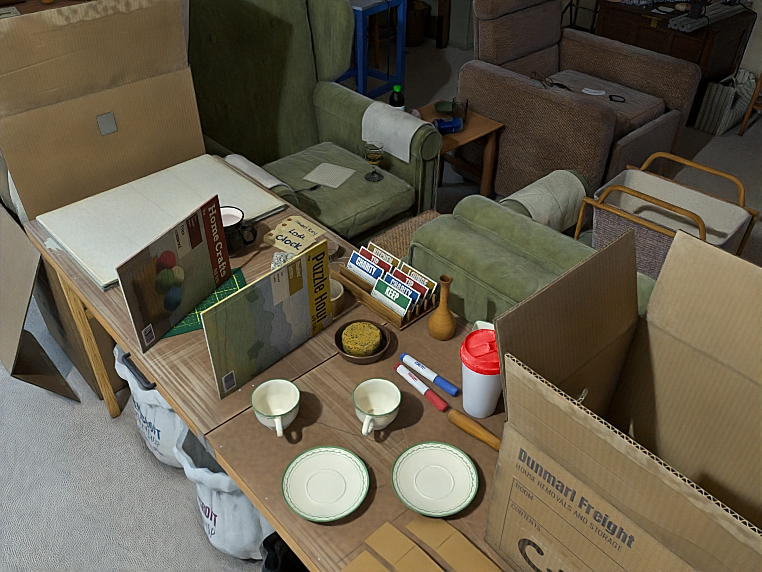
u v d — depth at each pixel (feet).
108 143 5.712
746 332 2.729
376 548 3.120
